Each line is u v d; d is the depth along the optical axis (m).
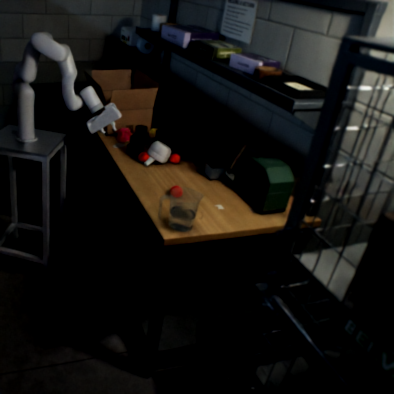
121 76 2.701
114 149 2.234
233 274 2.392
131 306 2.149
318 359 0.913
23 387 1.892
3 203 3.308
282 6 1.831
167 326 2.017
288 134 1.859
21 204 3.305
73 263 2.687
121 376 1.967
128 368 2.009
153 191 1.835
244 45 2.143
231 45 2.073
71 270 2.626
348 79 0.807
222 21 2.308
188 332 1.988
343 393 0.850
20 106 2.111
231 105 2.299
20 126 2.169
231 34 2.229
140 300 2.164
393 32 1.313
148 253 2.450
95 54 3.670
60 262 2.690
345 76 0.802
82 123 3.106
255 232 1.616
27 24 3.415
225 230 1.588
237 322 1.770
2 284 2.490
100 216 2.857
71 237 2.937
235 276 2.372
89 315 2.301
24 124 2.156
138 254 2.435
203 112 2.613
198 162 2.131
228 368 1.903
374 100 1.398
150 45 3.125
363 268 0.969
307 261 1.038
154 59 3.201
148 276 2.332
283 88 1.526
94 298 2.418
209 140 2.159
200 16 2.575
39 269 2.622
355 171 1.501
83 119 3.093
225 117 2.366
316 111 1.462
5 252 2.468
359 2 1.380
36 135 2.266
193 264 2.445
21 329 2.195
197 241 1.563
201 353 1.692
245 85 1.678
